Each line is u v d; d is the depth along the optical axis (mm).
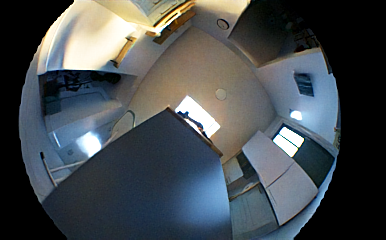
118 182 143
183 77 1880
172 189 229
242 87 1673
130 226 72
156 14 337
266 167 811
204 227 140
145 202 146
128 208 108
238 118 1931
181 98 2047
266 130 1793
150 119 452
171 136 471
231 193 1494
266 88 1406
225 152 2283
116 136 885
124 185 149
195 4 548
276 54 956
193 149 521
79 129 922
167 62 1809
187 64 1759
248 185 1032
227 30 876
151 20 374
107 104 1653
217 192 330
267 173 726
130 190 149
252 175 1377
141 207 129
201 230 127
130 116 754
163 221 122
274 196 378
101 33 341
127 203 117
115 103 1905
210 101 1949
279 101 1179
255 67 1229
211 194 299
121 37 619
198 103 2001
